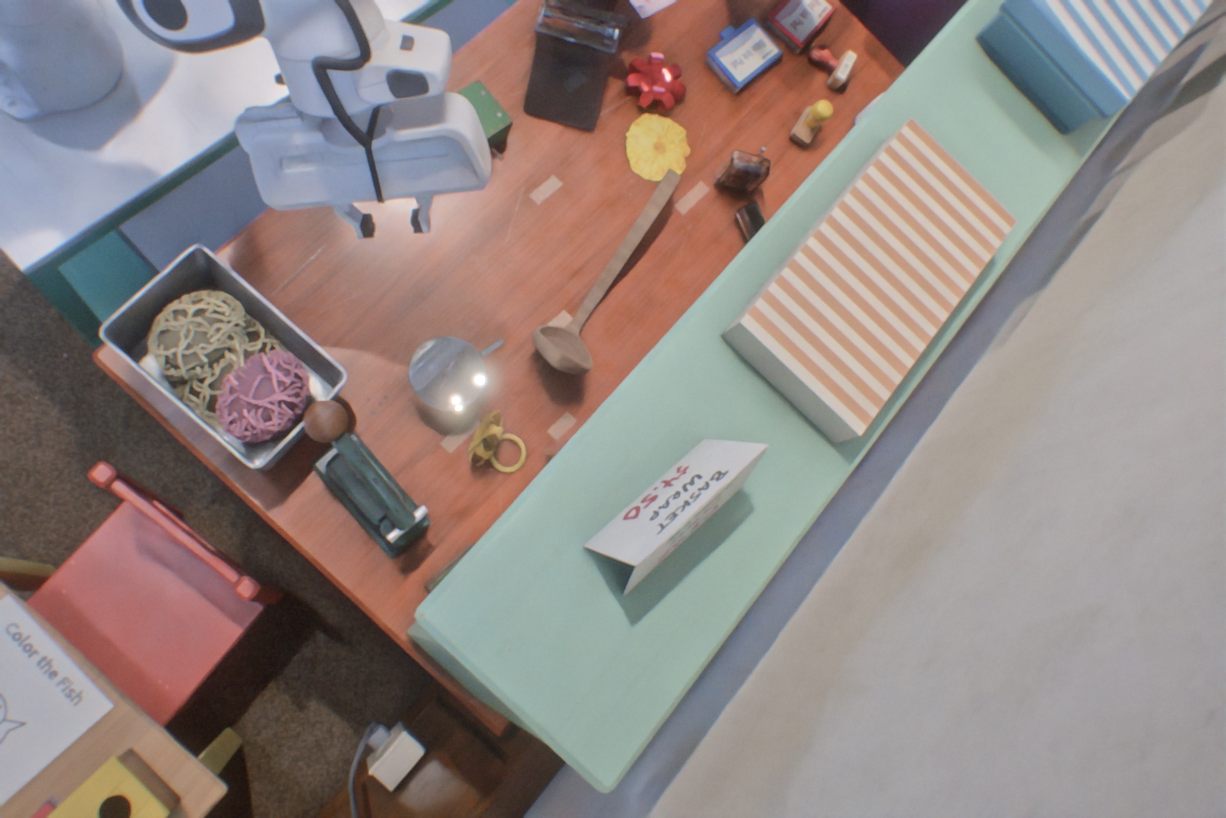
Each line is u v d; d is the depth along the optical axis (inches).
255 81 44.87
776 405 22.61
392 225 41.44
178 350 35.36
